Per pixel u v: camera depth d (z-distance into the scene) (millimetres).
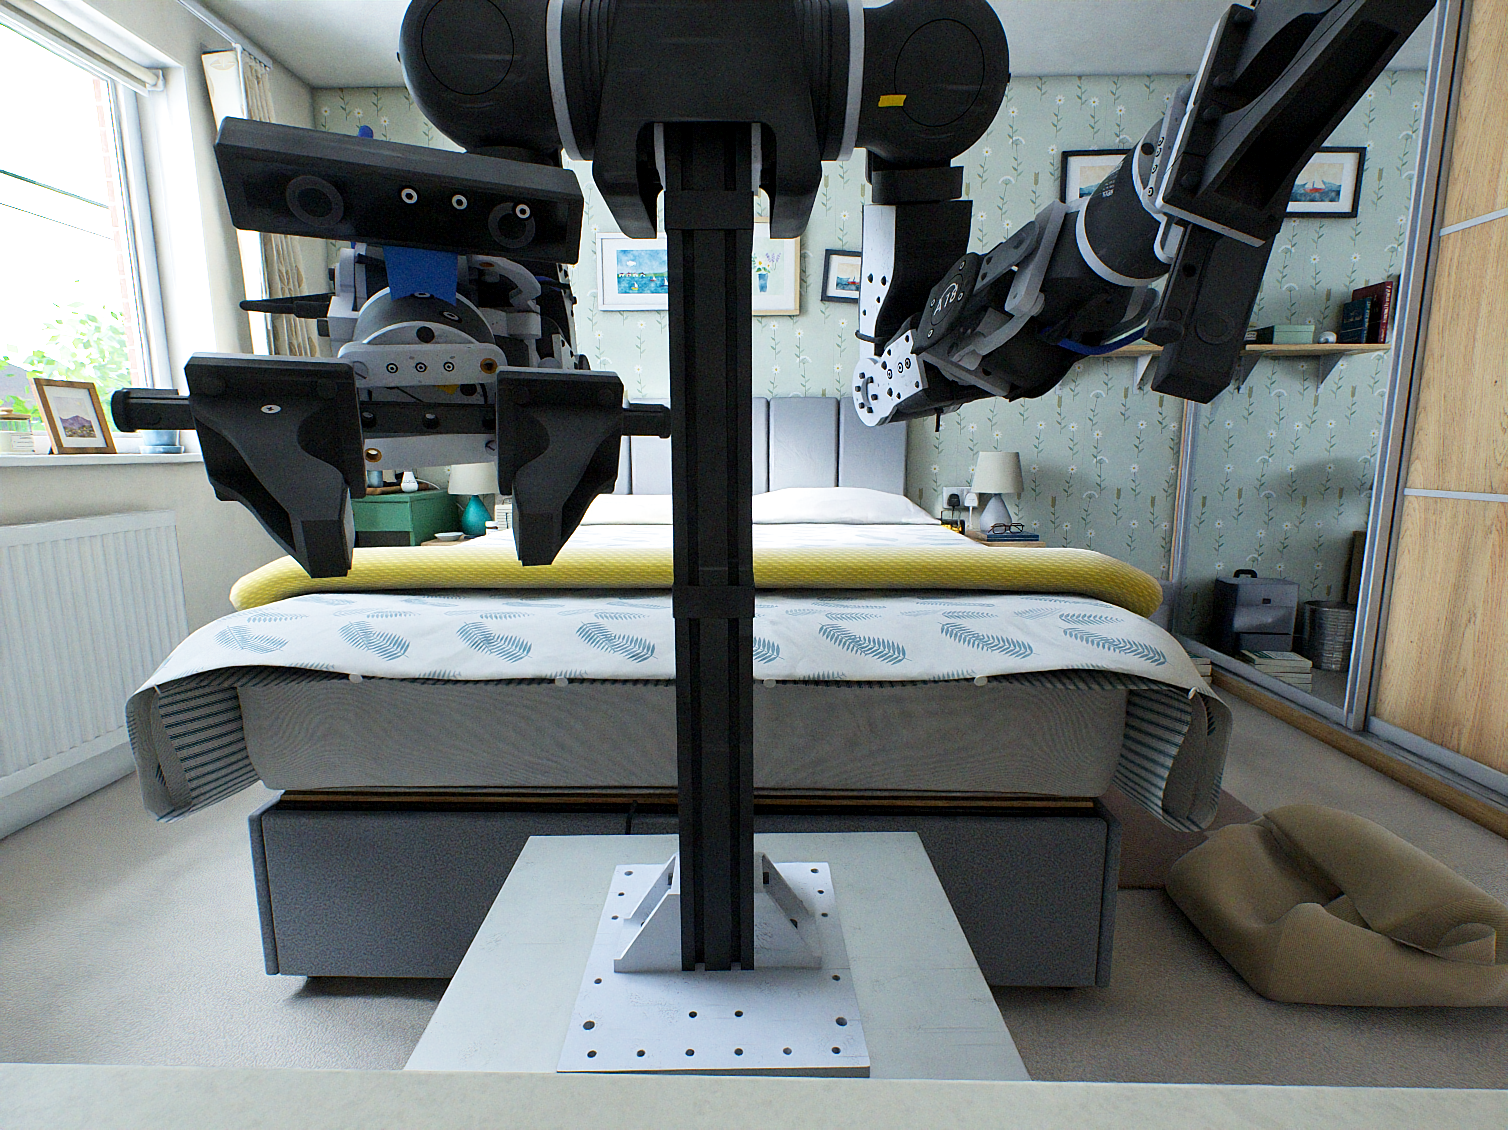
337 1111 166
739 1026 536
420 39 462
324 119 2901
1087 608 1151
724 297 511
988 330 473
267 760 1133
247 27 2469
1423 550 1961
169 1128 162
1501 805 1706
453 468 2906
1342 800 1864
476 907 1168
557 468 221
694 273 508
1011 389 522
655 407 290
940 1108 166
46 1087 172
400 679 1013
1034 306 398
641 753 1126
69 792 1869
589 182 2914
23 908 1443
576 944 640
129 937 1356
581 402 255
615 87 462
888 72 471
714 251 506
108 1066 178
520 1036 540
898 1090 171
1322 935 1171
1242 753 2151
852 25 469
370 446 260
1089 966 1158
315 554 185
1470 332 1829
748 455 529
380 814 1154
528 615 1116
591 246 2952
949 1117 164
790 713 1109
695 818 583
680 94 463
